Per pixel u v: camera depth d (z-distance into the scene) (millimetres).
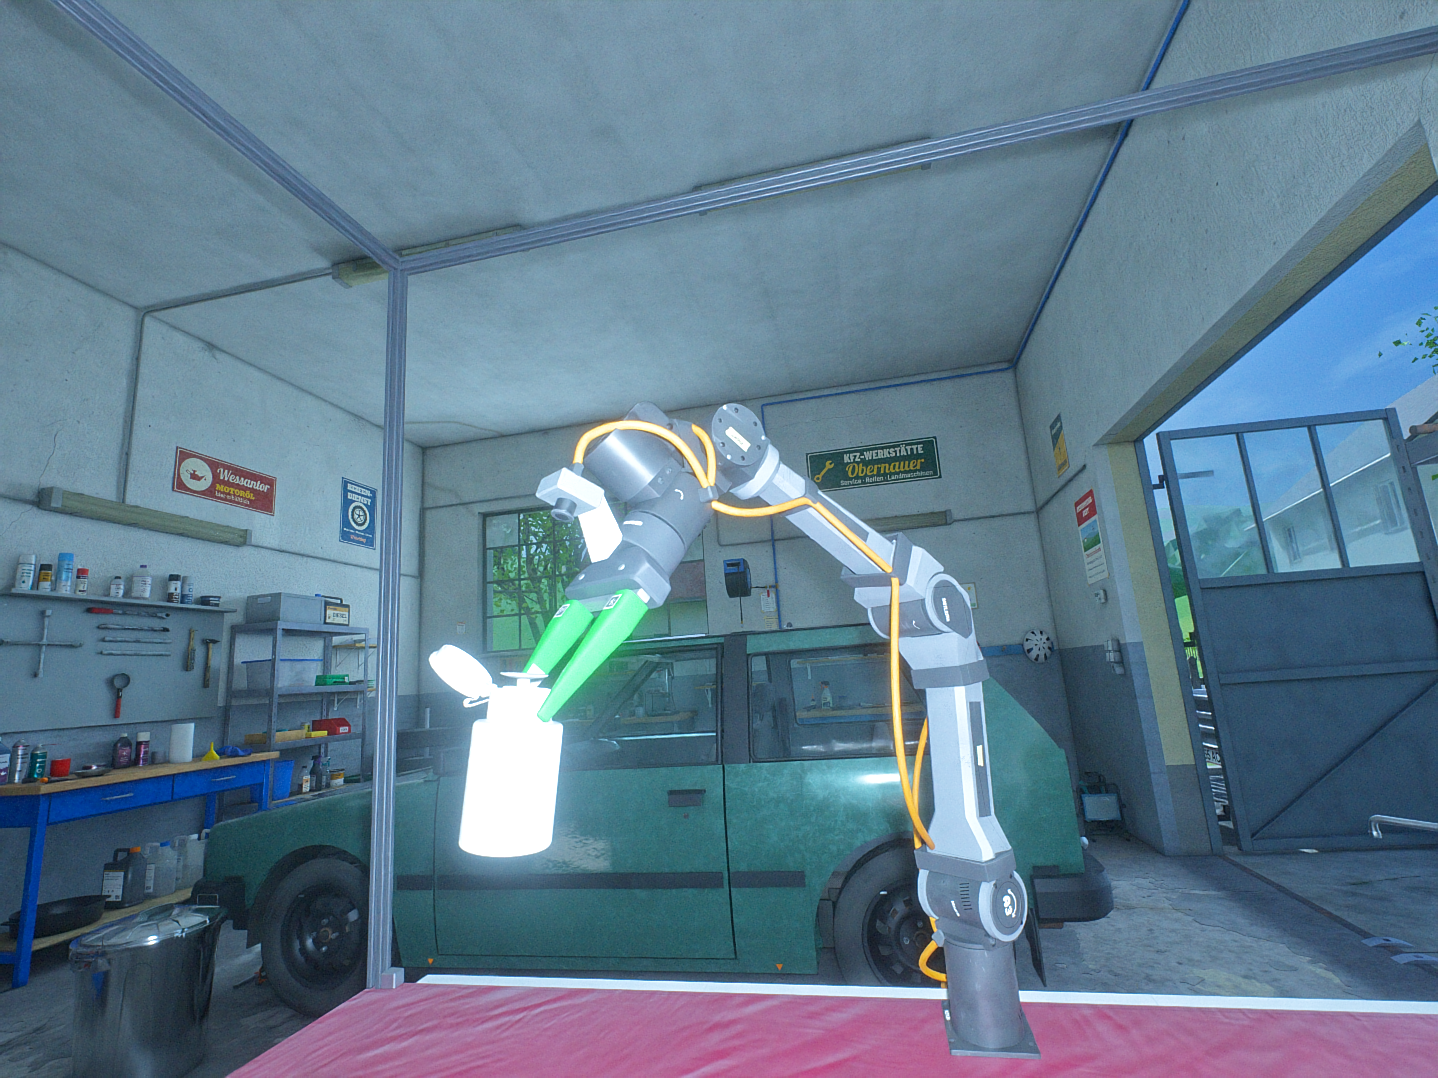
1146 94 802
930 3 2740
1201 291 2864
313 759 5126
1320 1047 578
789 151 3465
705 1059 625
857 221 4048
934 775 684
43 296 3907
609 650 445
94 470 4074
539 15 2678
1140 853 3947
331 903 2724
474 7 2629
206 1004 2341
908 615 666
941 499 6011
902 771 584
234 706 4802
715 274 4482
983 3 2755
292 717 5270
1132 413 3793
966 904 627
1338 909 2948
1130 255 3504
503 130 3215
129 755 4022
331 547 5838
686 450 517
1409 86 1765
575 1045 665
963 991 622
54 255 3860
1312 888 3214
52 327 3935
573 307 4755
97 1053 2116
